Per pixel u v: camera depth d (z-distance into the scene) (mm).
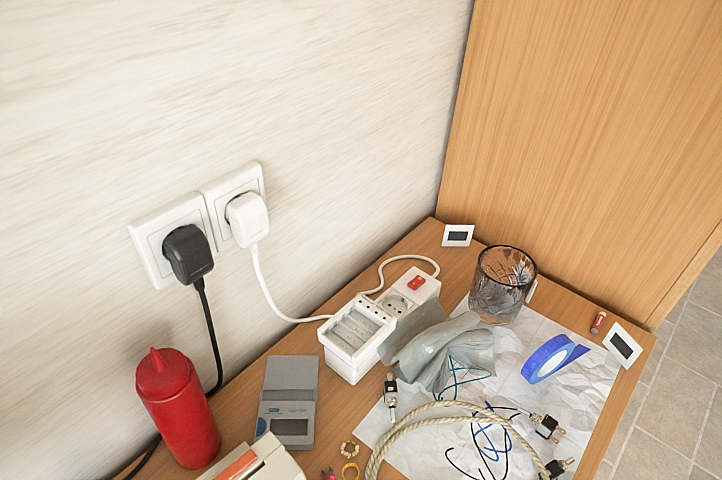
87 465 508
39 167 327
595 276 749
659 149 593
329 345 596
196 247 431
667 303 693
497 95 702
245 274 564
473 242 848
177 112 390
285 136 504
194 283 463
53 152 329
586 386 640
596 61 590
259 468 471
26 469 445
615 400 627
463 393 625
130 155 376
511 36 644
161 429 473
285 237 592
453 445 573
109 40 323
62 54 305
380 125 639
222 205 464
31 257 353
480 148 770
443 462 557
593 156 653
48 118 317
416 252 823
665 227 637
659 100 566
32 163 322
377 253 828
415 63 634
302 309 714
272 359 646
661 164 600
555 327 712
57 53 303
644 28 539
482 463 558
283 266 619
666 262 661
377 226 778
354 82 552
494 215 822
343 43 506
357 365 582
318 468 547
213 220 464
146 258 422
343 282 778
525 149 717
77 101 326
